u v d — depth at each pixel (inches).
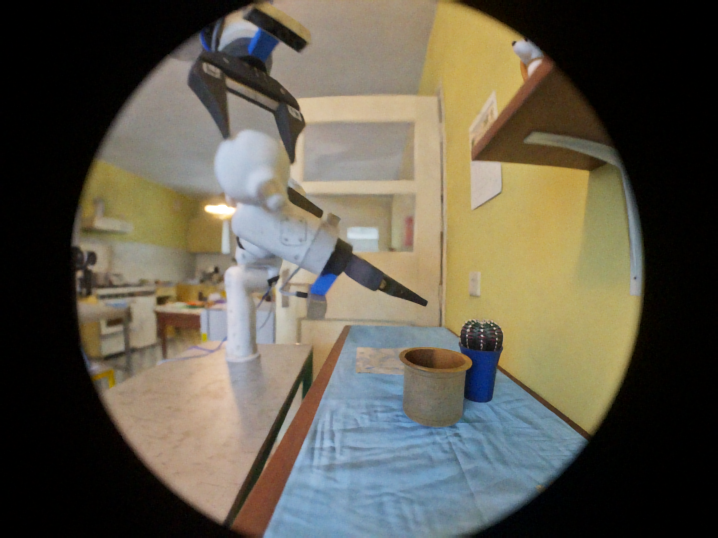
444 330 39.39
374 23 49.14
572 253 15.06
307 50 57.42
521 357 20.71
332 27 50.40
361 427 14.02
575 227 14.73
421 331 38.58
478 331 16.73
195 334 159.04
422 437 13.04
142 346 118.60
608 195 11.75
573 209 14.85
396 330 38.99
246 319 32.08
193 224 183.01
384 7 44.41
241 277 31.59
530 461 10.32
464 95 34.17
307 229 12.62
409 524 7.63
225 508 10.11
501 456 11.04
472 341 16.84
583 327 13.83
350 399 17.36
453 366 16.45
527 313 20.21
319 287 14.15
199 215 195.55
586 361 13.28
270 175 9.02
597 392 11.92
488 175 27.48
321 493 9.15
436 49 48.03
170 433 15.52
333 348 29.39
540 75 6.69
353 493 9.21
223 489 11.44
